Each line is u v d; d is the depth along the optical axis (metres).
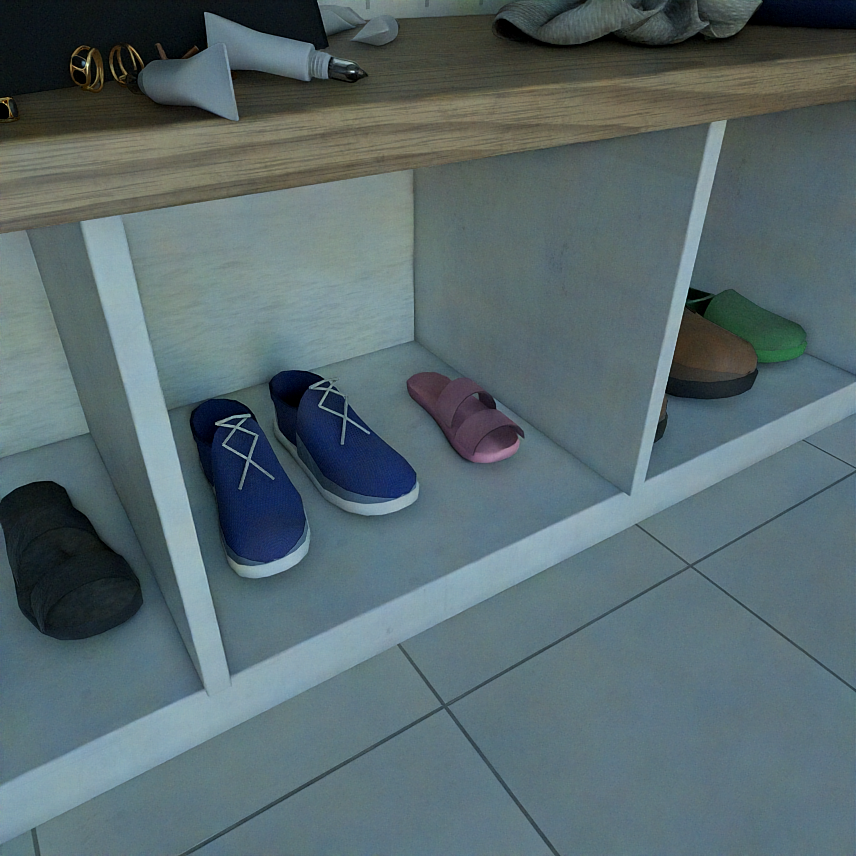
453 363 0.941
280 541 0.608
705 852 0.497
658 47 0.550
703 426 0.834
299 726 0.576
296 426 0.748
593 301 0.683
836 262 0.913
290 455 0.782
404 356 0.974
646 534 0.767
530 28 0.552
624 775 0.543
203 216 0.771
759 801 0.527
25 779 0.481
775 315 0.967
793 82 0.505
